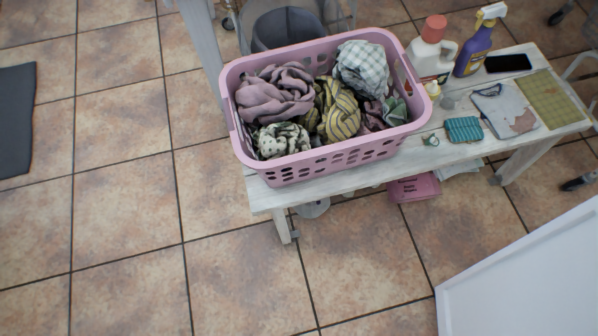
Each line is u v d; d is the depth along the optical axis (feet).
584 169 5.175
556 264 2.257
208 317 4.508
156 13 6.898
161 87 6.111
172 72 6.244
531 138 3.716
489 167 5.245
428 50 3.450
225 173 5.364
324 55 3.878
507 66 4.091
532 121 3.733
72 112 5.955
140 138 5.687
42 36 6.738
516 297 2.710
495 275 3.060
